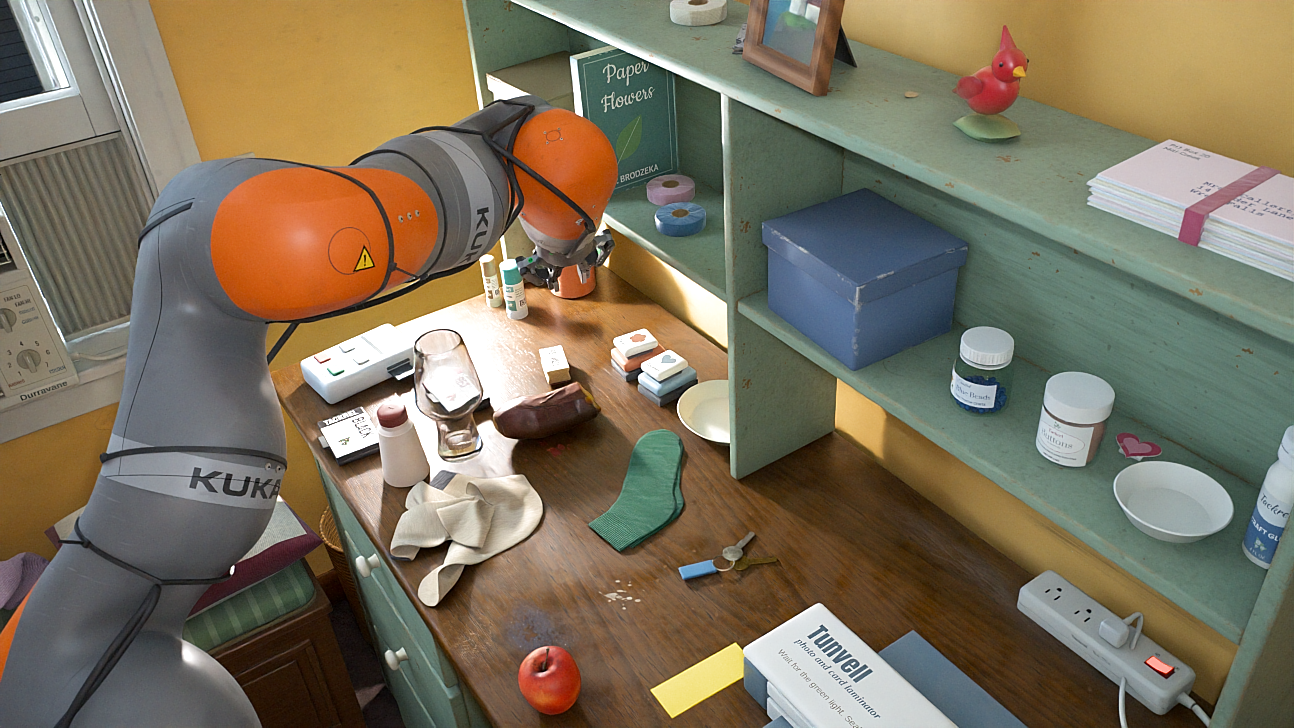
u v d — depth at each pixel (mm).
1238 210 722
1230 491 908
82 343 1775
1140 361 966
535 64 1603
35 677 792
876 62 1073
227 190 823
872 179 1181
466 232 1003
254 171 837
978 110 895
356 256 834
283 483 2064
